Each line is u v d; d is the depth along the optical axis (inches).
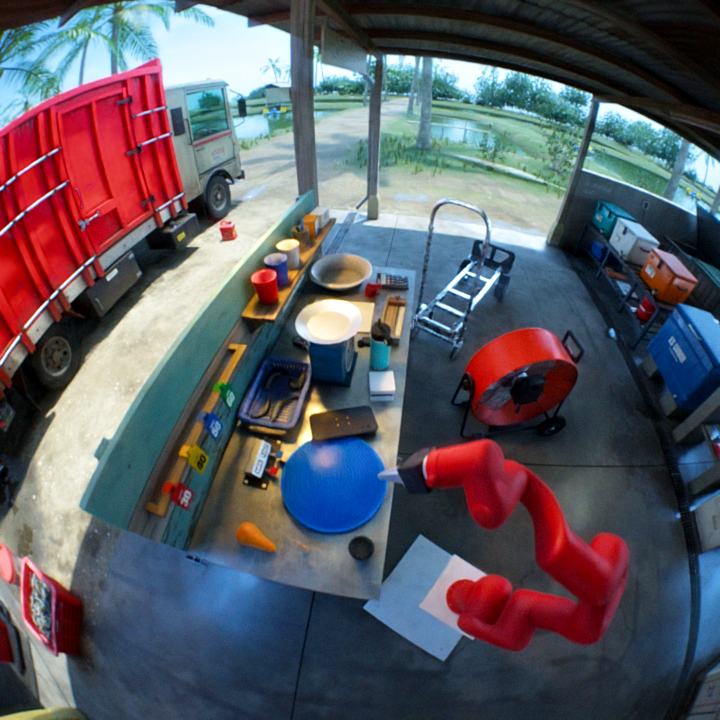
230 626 42.95
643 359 100.86
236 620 44.08
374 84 115.58
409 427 78.48
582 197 139.42
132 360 87.45
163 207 108.91
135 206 95.34
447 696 35.94
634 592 46.51
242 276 37.67
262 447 36.85
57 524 46.31
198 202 142.83
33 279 55.50
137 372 84.22
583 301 124.43
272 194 196.30
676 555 50.41
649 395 88.51
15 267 47.90
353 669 40.02
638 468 69.73
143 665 30.20
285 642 42.55
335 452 36.73
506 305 117.23
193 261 131.41
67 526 47.20
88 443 64.83
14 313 50.47
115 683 21.52
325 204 181.89
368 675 39.29
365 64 91.65
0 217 35.90
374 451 38.26
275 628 44.28
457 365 94.06
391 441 40.68
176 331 98.08
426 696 36.13
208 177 140.89
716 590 37.79
